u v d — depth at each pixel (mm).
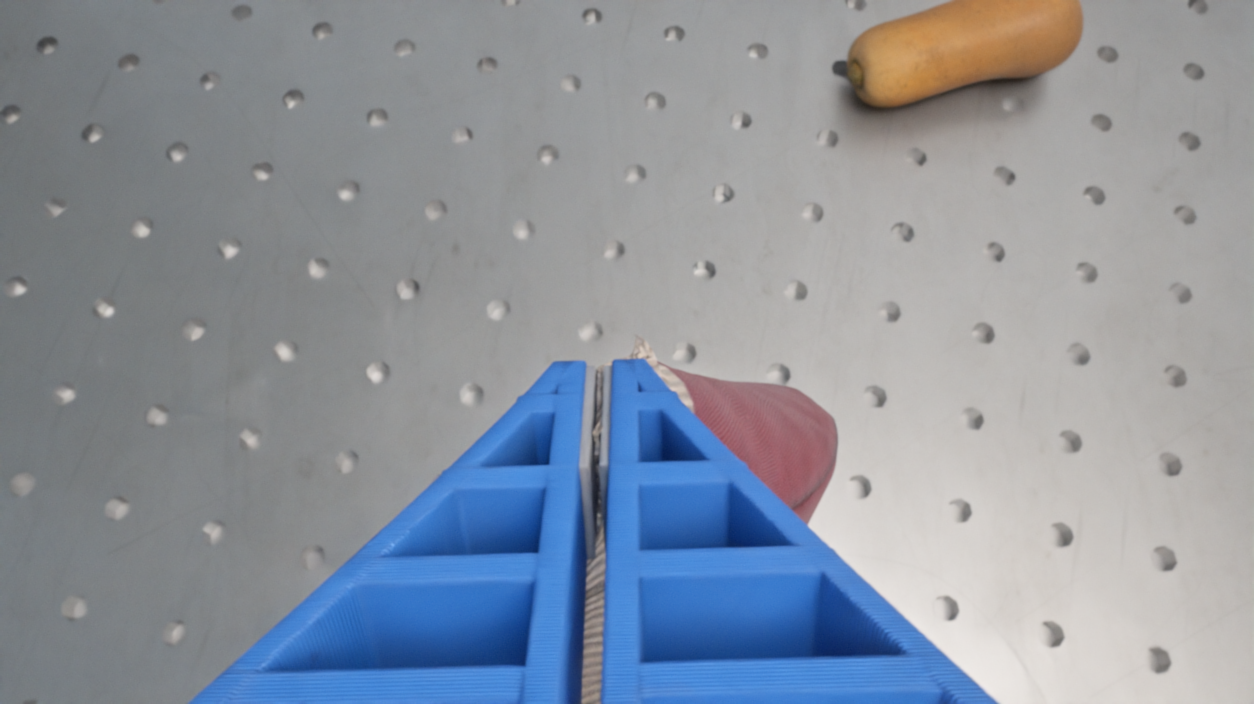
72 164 584
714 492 106
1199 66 619
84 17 619
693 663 84
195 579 503
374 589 94
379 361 544
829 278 565
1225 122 605
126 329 549
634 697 81
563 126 597
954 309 560
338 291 558
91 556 506
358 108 600
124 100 599
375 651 99
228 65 609
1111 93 611
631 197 581
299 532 512
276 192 579
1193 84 614
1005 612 503
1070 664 495
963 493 524
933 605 516
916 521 519
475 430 532
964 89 611
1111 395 544
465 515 108
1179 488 527
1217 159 596
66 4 622
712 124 599
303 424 532
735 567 94
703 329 554
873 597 90
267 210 575
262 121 595
